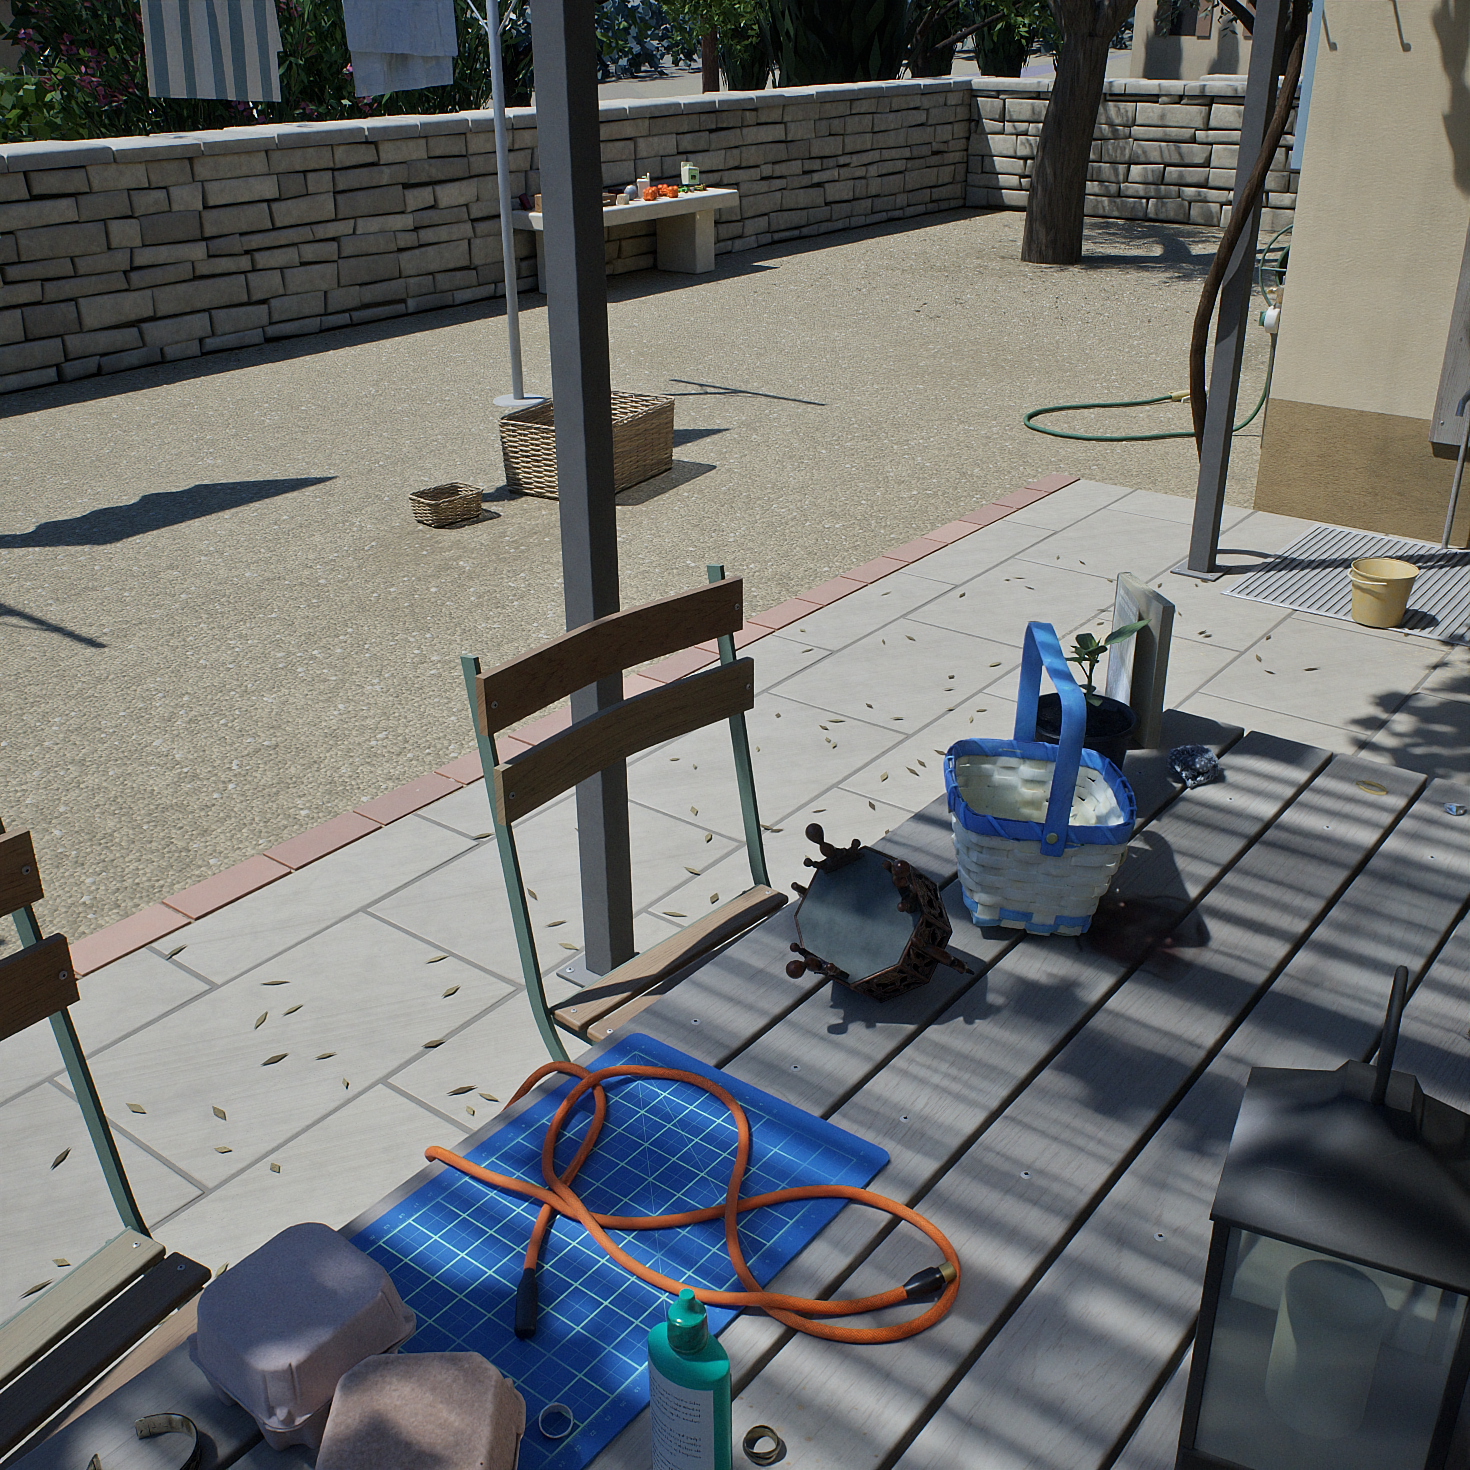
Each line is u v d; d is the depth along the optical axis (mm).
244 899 2818
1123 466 5415
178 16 4437
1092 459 5501
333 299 7761
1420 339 4460
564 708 3566
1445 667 3760
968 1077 1162
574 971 2584
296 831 3054
